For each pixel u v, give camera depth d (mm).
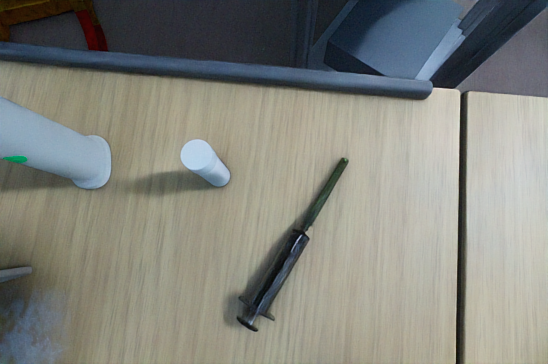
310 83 226
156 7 1076
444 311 204
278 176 223
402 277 209
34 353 207
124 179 226
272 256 214
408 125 227
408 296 207
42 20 1080
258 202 221
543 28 1021
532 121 225
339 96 233
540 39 1014
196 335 206
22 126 156
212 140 230
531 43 1013
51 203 225
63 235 220
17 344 208
